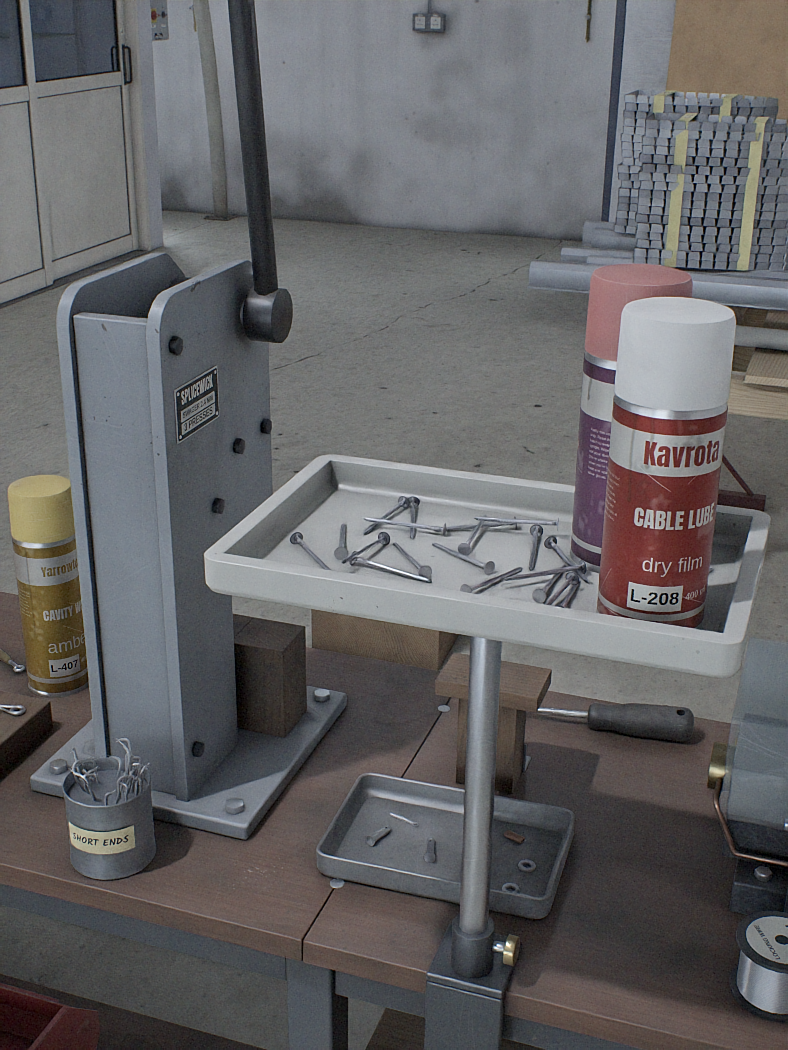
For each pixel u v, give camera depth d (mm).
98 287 1067
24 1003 1742
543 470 4103
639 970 1009
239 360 1151
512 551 909
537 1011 983
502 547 915
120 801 1097
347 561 869
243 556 844
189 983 2029
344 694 1355
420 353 5318
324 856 1098
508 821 1176
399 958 1019
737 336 3004
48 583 1324
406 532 937
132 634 1134
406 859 1125
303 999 1074
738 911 1068
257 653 1249
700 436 740
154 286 1153
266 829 1169
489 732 910
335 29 7532
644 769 1262
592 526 869
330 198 7921
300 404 4691
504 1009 993
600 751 1290
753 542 872
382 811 1189
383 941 1036
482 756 917
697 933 1048
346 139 7752
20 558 1319
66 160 6393
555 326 5736
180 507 1084
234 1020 1958
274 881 1103
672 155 2879
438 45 7372
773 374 2828
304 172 7914
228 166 8064
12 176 5931
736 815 1069
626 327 737
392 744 1298
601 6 7011
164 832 1163
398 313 5921
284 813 1191
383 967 1018
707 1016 965
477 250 7241
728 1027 955
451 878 1102
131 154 6931
